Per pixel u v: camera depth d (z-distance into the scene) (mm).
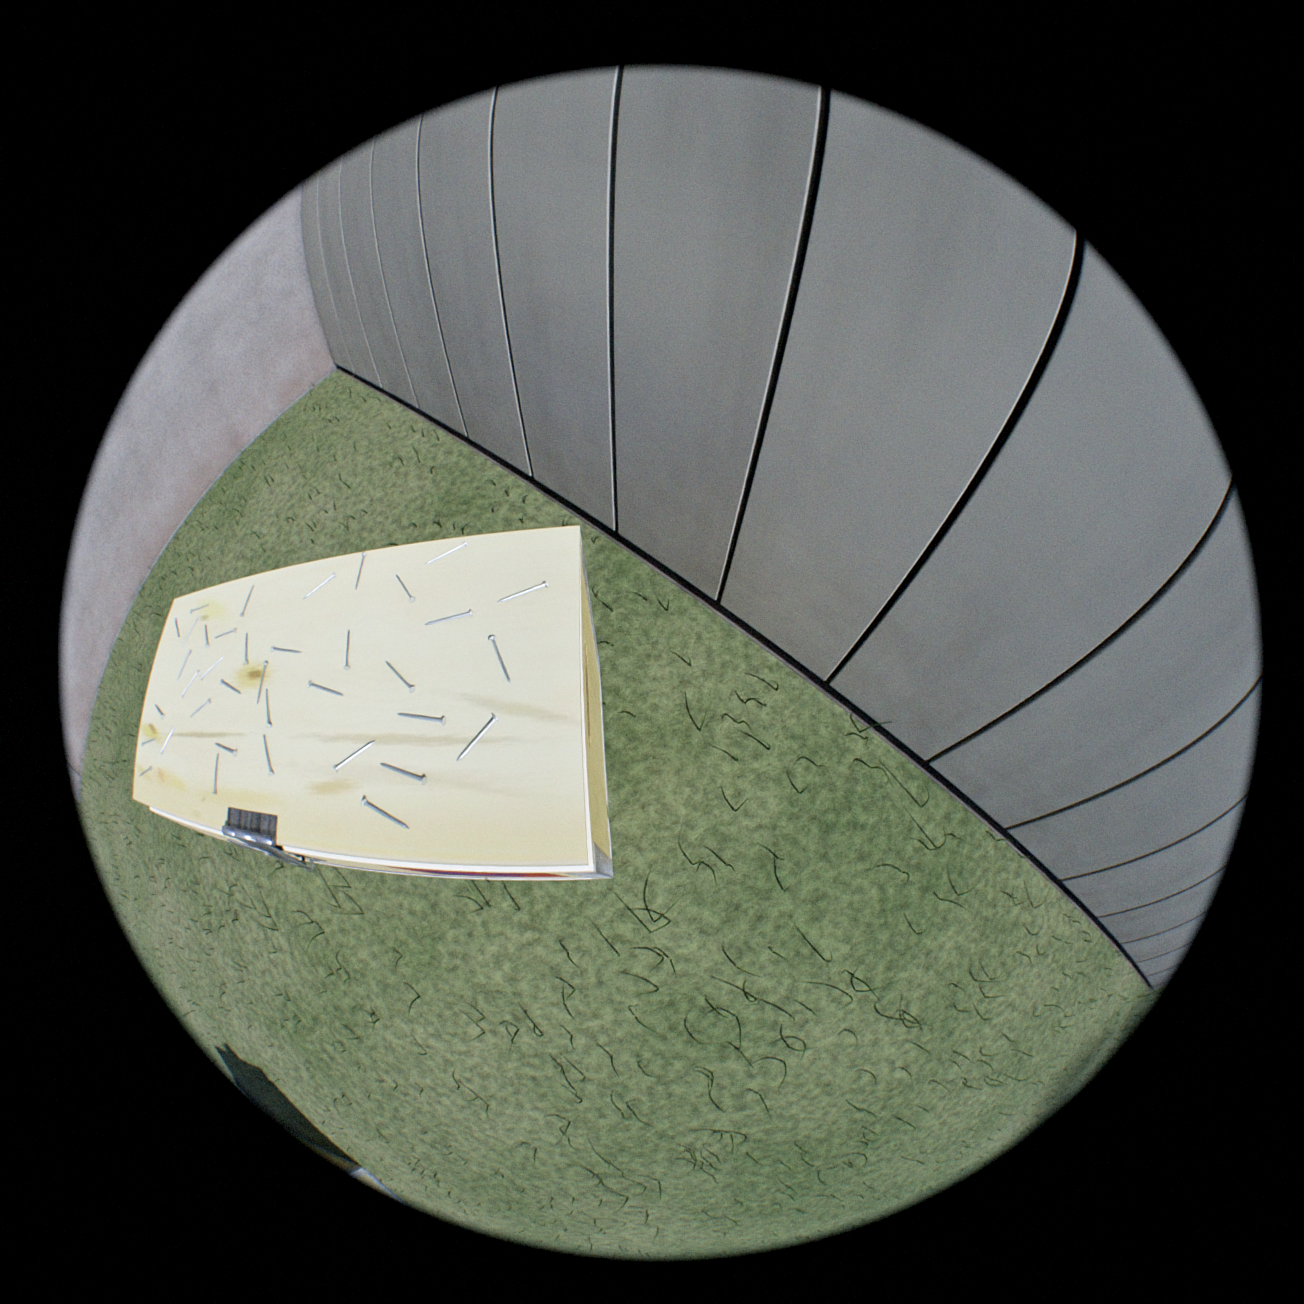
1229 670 175
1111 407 195
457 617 431
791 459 501
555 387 654
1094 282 108
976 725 584
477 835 343
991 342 249
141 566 815
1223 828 193
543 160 293
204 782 332
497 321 598
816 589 633
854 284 292
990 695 529
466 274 536
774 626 761
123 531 649
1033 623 413
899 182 168
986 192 115
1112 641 336
